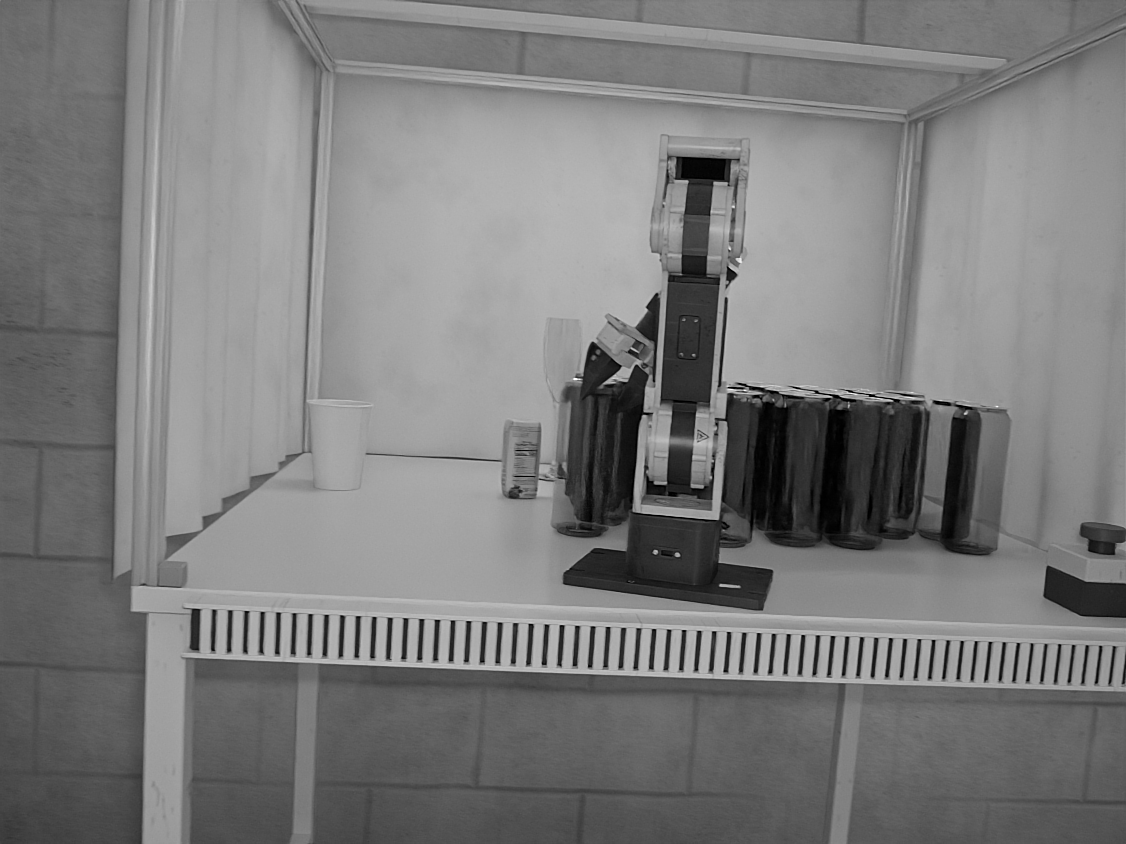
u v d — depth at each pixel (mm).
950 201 1605
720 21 1850
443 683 1928
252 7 1196
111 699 1880
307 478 1418
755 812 2004
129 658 1876
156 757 860
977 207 1508
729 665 851
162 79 802
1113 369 1151
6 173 1776
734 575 976
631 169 1701
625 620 846
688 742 1979
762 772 1997
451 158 1672
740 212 889
